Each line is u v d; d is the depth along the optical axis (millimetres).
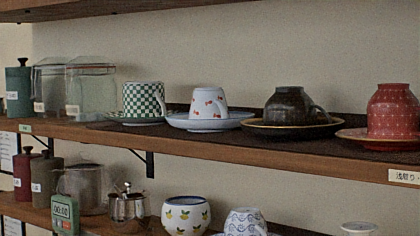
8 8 1176
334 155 820
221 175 1189
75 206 1227
